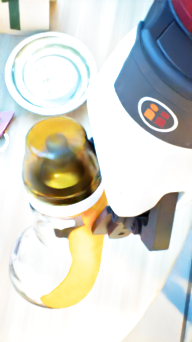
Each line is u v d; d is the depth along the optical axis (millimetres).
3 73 930
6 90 924
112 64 541
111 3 955
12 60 910
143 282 862
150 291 859
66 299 677
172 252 871
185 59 411
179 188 521
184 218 882
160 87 415
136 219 564
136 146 509
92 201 607
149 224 549
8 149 904
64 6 954
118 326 849
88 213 616
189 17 413
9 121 906
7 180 894
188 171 503
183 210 884
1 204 886
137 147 508
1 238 876
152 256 870
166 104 421
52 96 913
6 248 873
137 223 563
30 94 912
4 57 935
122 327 849
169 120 430
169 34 416
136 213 544
